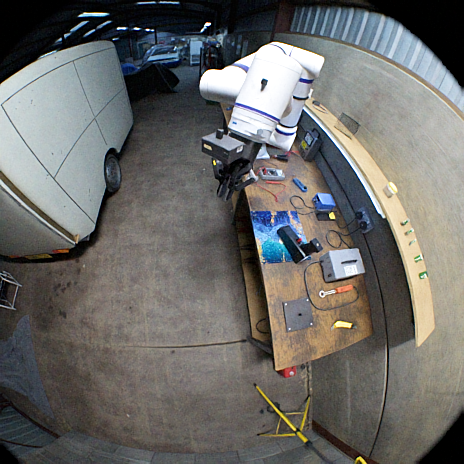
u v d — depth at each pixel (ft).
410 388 1.094
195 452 3.240
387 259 2.322
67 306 4.869
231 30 8.175
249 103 0.791
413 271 1.402
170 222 6.435
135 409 3.797
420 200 1.456
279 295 2.727
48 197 2.824
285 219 3.294
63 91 1.972
